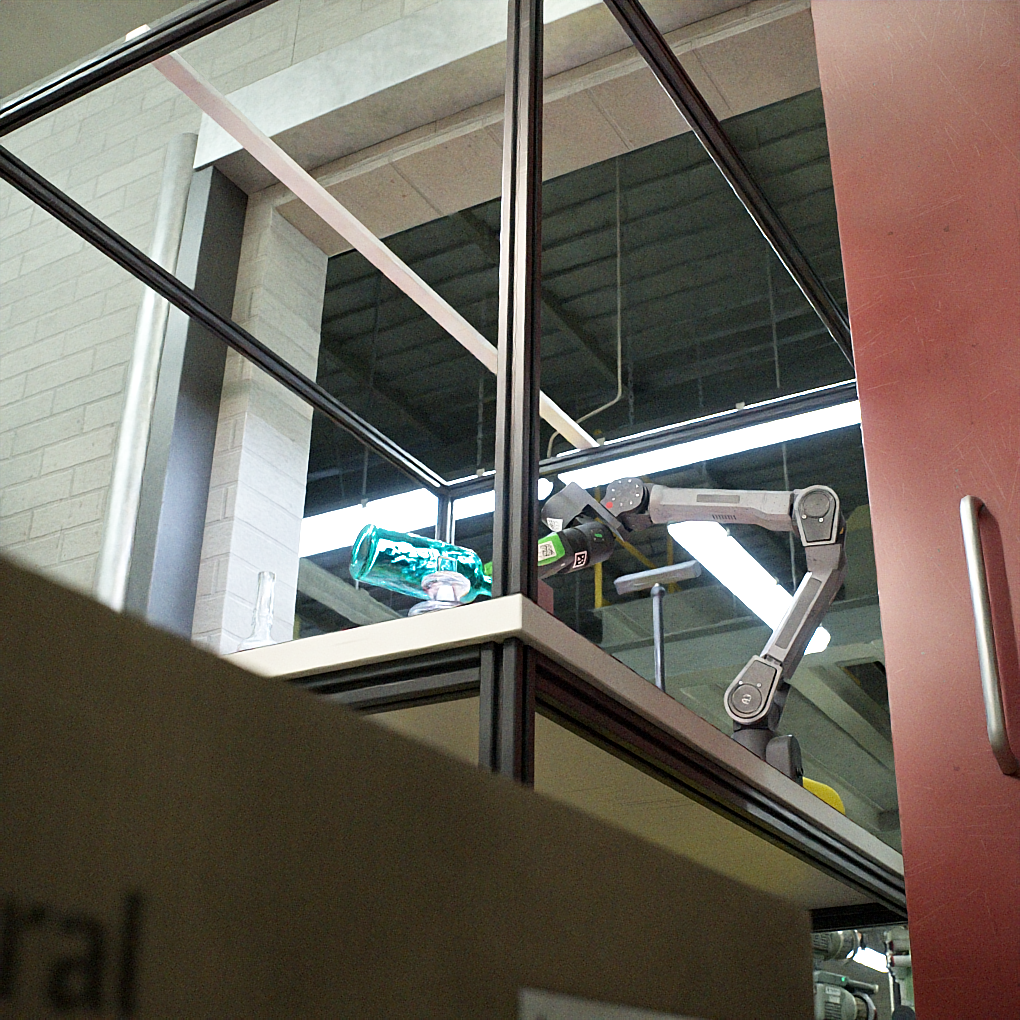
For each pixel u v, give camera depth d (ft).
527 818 1.300
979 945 5.202
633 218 24.853
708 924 1.589
